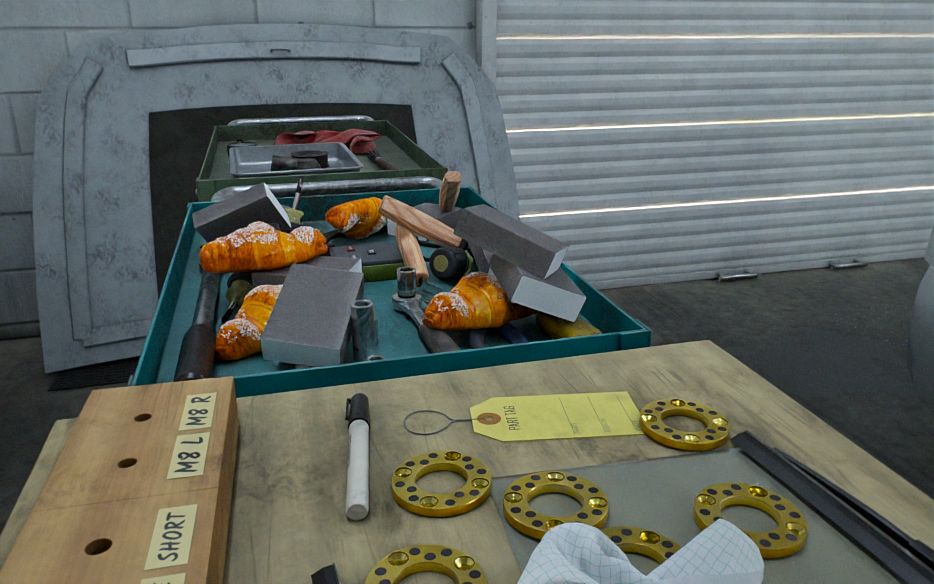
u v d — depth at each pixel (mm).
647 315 2962
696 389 569
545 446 493
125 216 2507
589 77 2935
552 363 610
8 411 2235
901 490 449
